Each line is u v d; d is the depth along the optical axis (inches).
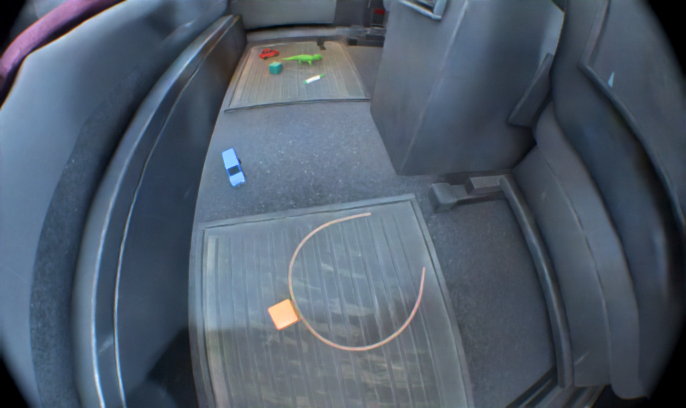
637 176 2.47
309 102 19.22
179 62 11.60
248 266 11.34
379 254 12.22
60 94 2.49
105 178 6.06
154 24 7.10
